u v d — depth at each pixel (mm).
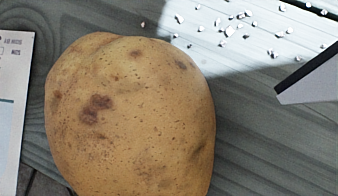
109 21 293
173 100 217
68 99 221
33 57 309
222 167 269
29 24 311
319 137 254
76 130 218
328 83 102
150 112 213
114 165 214
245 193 264
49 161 302
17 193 1206
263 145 263
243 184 265
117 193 220
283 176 259
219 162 270
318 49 255
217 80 272
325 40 254
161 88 216
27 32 309
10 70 311
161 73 218
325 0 255
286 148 259
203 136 228
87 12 298
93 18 297
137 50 221
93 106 214
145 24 286
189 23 278
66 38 302
